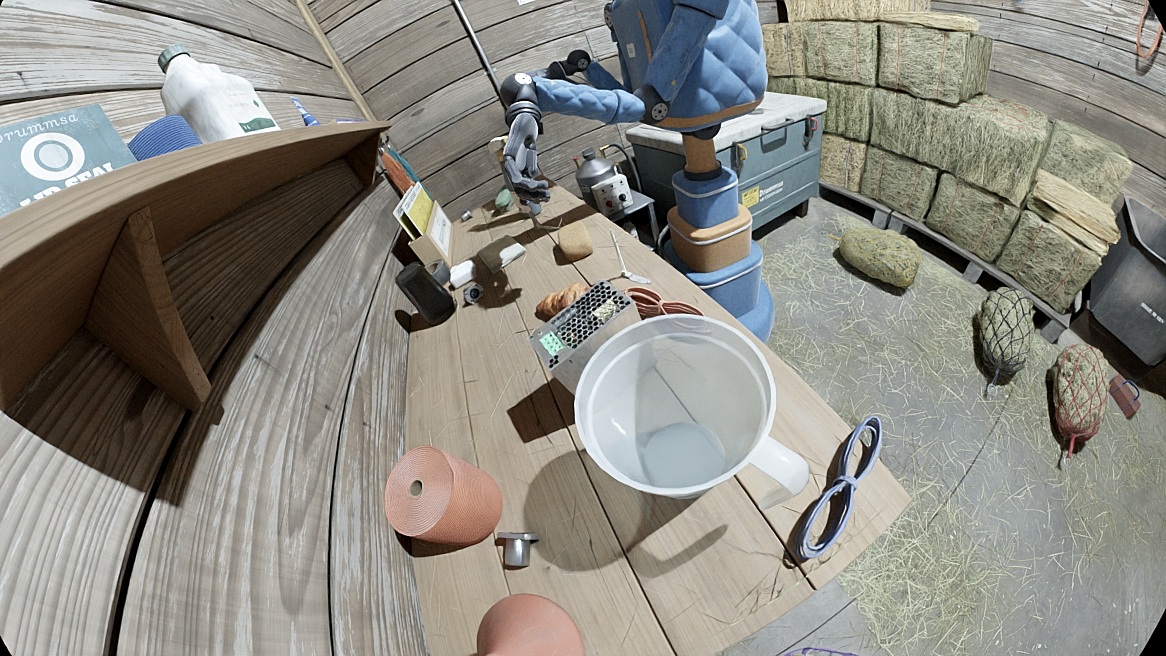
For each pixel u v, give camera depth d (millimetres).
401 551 314
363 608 205
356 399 414
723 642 170
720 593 204
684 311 434
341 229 593
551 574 267
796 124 1167
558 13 1162
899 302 1040
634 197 1637
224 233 258
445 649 222
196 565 89
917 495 581
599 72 740
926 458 631
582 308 365
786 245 1567
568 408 411
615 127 1695
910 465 654
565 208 847
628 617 215
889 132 993
